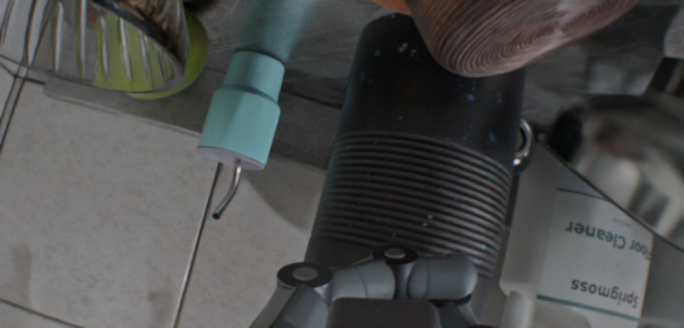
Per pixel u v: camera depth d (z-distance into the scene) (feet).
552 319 1.065
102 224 1.339
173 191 1.373
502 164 0.706
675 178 0.462
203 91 1.348
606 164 0.534
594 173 0.550
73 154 1.345
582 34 0.488
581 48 0.686
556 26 0.429
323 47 1.027
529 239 1.073
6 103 1.386
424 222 0.667
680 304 1.025
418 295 0.427
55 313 1.299
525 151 0.962
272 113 1.144
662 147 0.482
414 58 0.717
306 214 1.415
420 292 0.424
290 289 0.383
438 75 0.698
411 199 0.675
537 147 1.130
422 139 0.688
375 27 0.794
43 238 1.314
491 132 0.692
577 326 0.982
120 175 1.358
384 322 0.181
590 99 0.612
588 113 0.584
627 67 0.677
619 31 0.598
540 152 1.113
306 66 1.159
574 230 0.988
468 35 0.411
